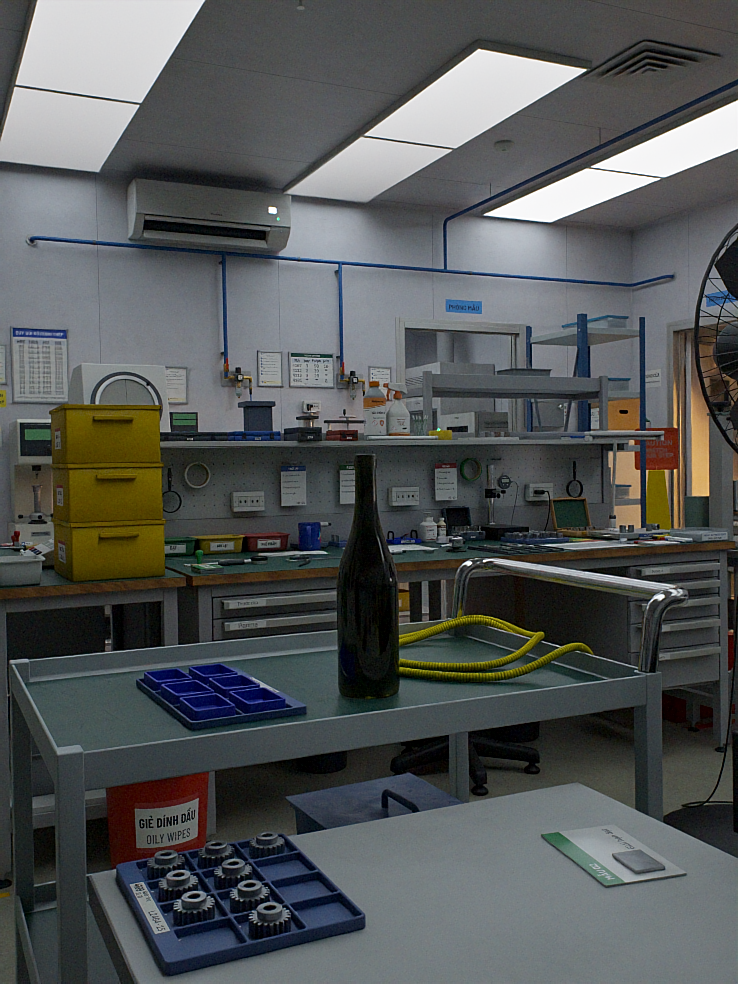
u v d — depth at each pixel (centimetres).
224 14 387.1
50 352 575.0
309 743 102.3
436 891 83.2
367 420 371.3
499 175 609.5
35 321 571.6
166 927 75.4
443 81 449.3
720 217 675.3
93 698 124.7
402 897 82.1
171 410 606.7
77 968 92.5
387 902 81.3
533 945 73.8
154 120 503.8
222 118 502.1
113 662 142.2
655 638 121.9
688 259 703.6
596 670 133.3
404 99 473.8
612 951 72.8
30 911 136.0
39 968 120.6
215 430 618.9
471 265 696.9
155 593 275.7
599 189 633.1
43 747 101.8
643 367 472.1
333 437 366.6
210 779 283.5
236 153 558.3
